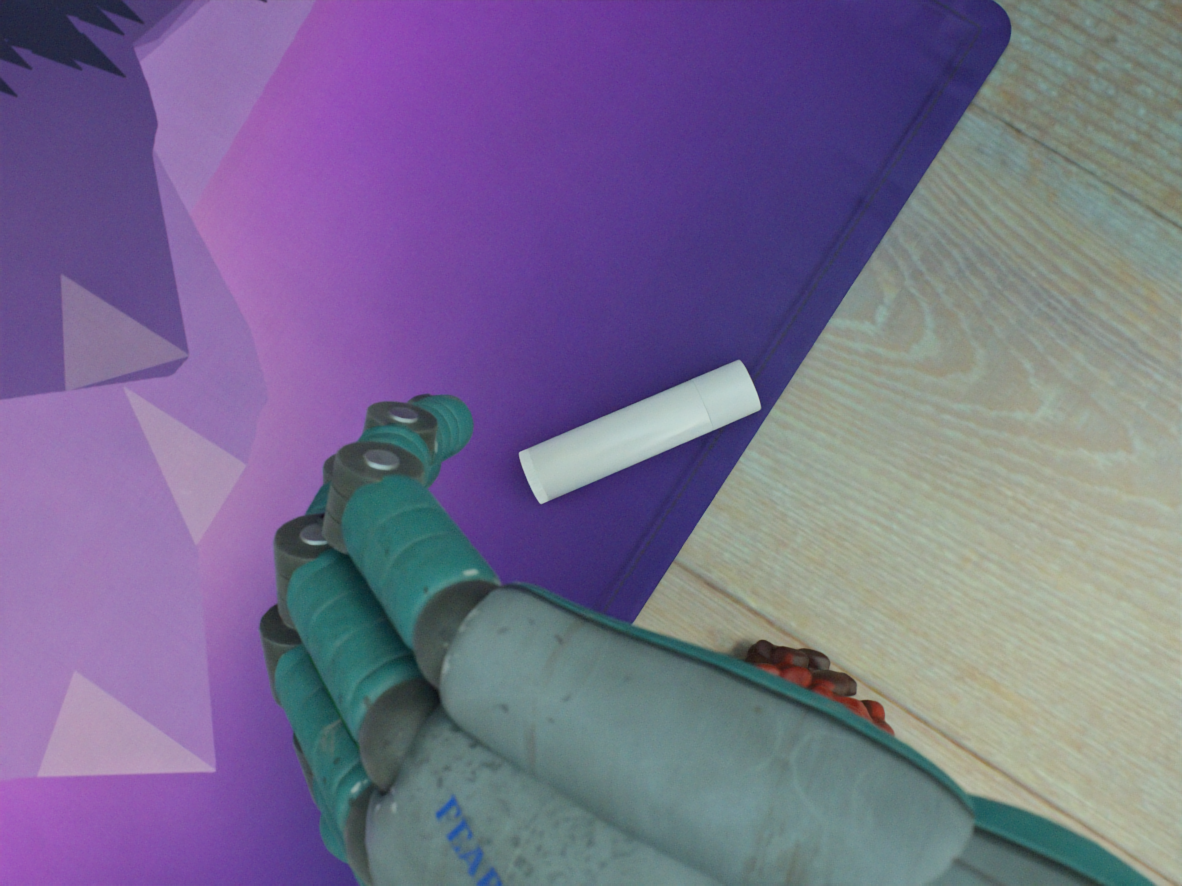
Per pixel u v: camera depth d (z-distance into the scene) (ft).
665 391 0.924
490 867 0.390
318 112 1.003
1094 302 0.943
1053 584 0.933
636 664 0.378
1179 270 0.939
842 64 0.964
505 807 0.392
